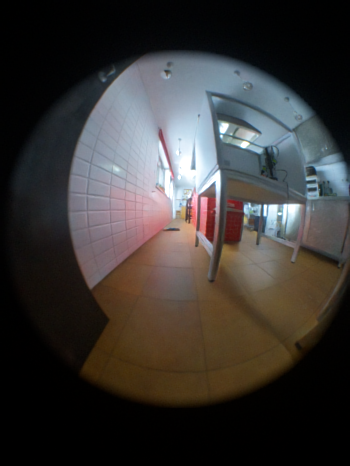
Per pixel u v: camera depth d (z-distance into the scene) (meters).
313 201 0.487
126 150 0.631
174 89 0.434
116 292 0.405
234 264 0.756
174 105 0.750
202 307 0.365
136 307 0.341
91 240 0.427
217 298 0.413
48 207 0.082
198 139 0.785
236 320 0.258
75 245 0.308
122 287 0.457
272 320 0.183
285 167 0.580
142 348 0.154
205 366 0.095
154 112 0.861
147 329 0.238
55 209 0.102
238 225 1.417
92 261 0.419
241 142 1.260
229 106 0.612
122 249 0.776
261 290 0.392
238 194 0.942
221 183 0.436
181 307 0.371
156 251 1.054
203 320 0.291
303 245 0.862
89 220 0.408
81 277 0.170
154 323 0.272
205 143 0.554
